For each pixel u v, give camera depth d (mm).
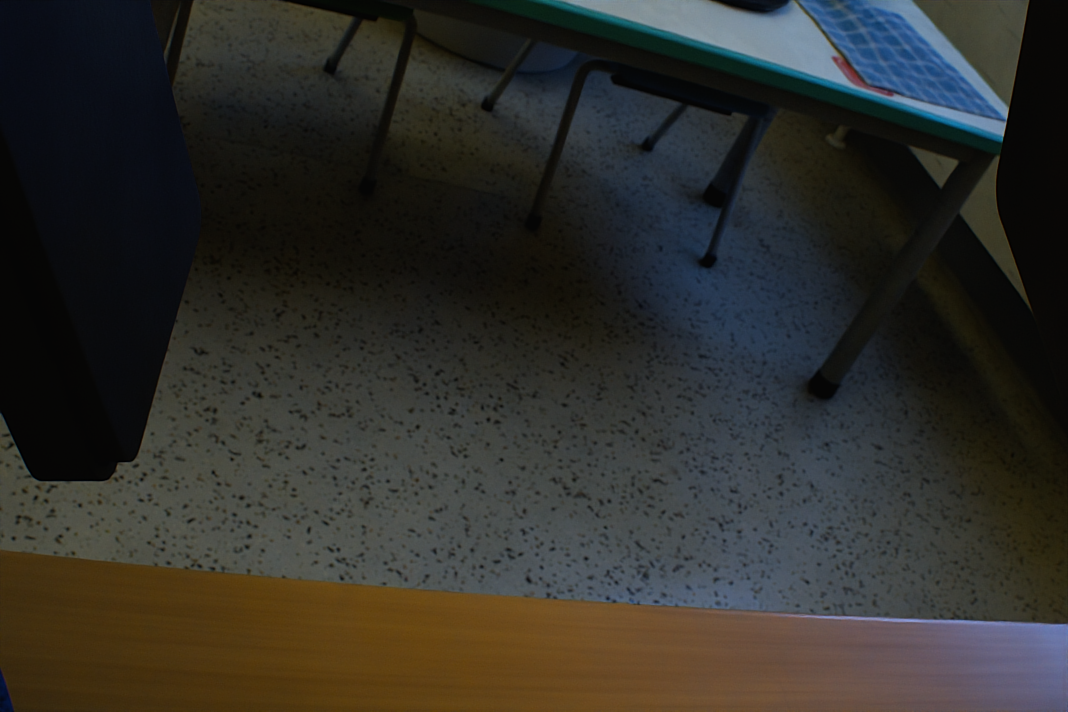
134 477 1383
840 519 1836
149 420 1453
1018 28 2327
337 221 1885
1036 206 104
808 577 1712
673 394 1899
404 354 1723
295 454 1508
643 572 1595
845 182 2722
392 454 1574
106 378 94
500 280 1939
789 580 1692
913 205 2696
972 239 2532
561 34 1529
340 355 1670
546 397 1776
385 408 1630
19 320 85
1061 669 391
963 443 2129
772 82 1582
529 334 1867
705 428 1868
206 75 2039
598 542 1603
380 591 309
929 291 2500
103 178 94
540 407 1754
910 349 2293
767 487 1823
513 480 1626
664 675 325
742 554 1694
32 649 258
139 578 283
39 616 265
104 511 1332
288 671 281
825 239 2480
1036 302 105
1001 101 1863
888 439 2043
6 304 84
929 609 1763
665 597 1577
